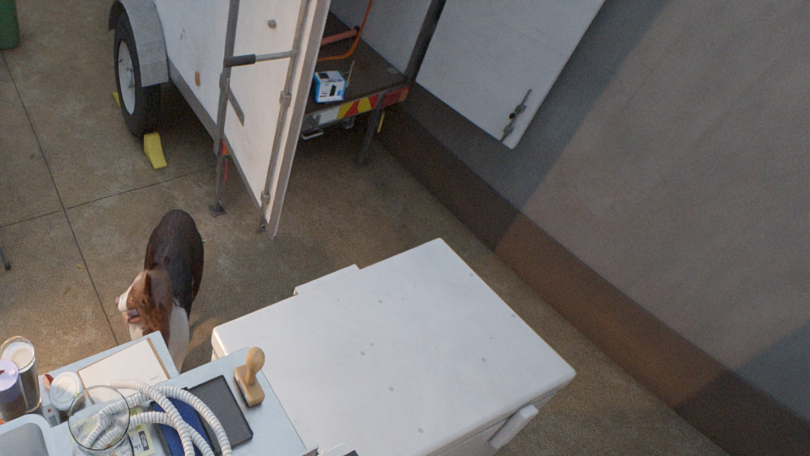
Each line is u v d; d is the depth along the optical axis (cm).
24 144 324.6
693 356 225.3
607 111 231.8
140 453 71.3
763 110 197.6
